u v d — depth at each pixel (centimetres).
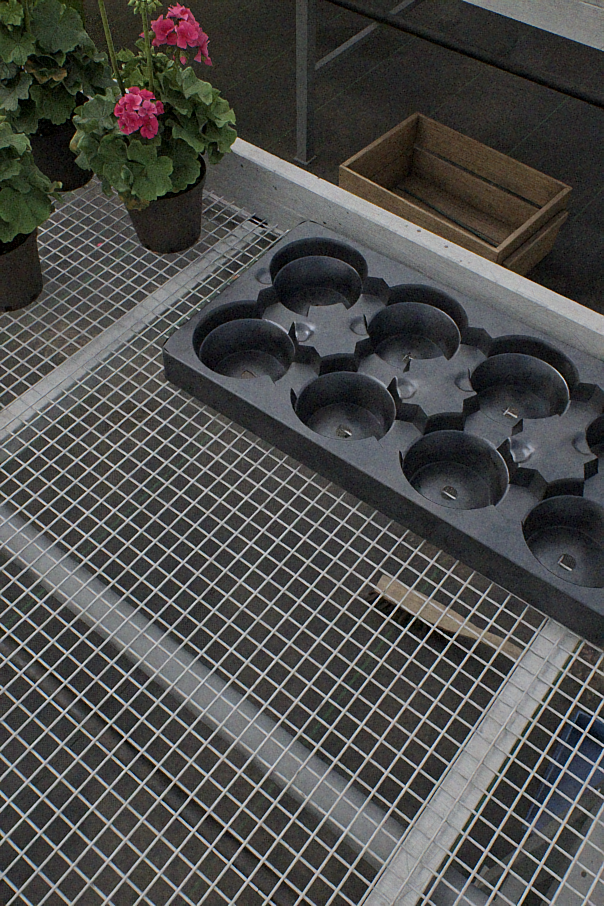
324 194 97.4
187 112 87.4
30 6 98.9
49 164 105.7
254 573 163.5
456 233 194.8
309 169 240.1
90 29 284.9
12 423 88.3
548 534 79.2
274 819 137.1
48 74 95.2
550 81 214.5
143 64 89.4
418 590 161.5
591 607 68.1
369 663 152.7
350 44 230.2
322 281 99.1
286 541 167.8
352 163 209.9
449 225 195.1
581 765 142.0
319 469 80.5
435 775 141.2
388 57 275.4
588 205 230.7
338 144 247.2
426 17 290.5
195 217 100.4
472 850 134.5
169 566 164.4
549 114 256.3
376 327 92.4
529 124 253.3
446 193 232.3
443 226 196.3
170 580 162.6
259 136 249.4
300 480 176.5
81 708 118.0
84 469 178.0
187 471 177.8
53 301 208.0
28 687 150.0
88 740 144.5
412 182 235.2
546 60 274.3
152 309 97.4
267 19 289.5
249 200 107.0
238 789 139.8
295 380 85.3
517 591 73.0
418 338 94.3
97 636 155.7
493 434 81.3
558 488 76.4
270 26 286.8
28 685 150.2
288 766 70.9
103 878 132.0
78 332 201.7
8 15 90.7
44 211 87.6
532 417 87.6
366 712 147.4
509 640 155.5
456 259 90.9
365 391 87.2
